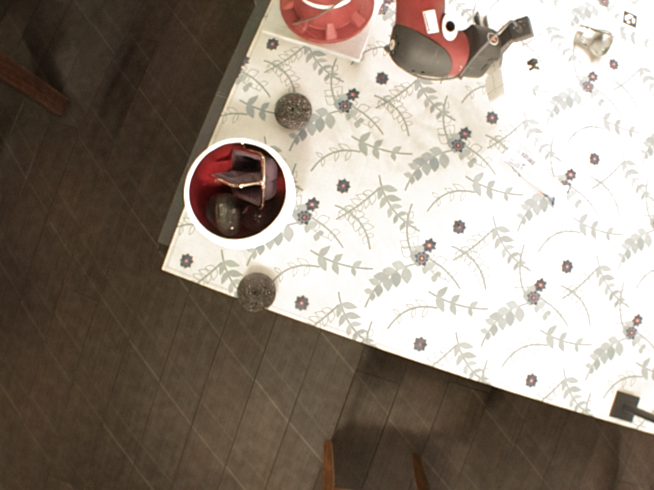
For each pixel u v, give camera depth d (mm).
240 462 1704
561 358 934
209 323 1754
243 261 953
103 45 1861
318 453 1708
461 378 1735
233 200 835
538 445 1709
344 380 1735
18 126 1828
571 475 1696
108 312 1756
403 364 1740
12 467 1694
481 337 939
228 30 1864
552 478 1695
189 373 1736
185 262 952
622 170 972
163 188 1801
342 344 1747
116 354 1740
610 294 947
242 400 1727
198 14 1872
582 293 947
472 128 980
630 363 933
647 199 966
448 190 967
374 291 948
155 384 1731
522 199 965
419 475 1514
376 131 978
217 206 820
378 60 993
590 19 1007
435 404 1726
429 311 944
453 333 940
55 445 1704
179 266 952
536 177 954
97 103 1836
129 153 1815
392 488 1695
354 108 983
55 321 1752
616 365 932
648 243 957
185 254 954
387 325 941
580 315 943
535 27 1004
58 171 1808
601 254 955
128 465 1699
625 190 968
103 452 1703
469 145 976
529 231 959
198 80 1843
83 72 1849
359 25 973
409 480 1698
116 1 1881
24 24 1875
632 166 973
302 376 1736
